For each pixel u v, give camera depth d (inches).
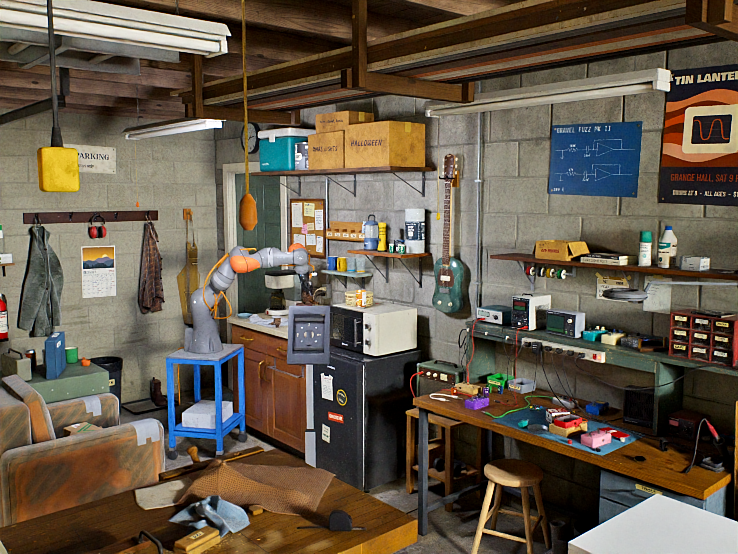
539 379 150.01
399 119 176.82
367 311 166.89
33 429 136.22
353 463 163.12
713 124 118.20
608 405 134.30
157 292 234.35
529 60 90.82
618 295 107.93
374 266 188.70
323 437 171.56
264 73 114.86
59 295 218.27
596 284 137.70
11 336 212.08
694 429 116.90
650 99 126.41
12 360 162.61
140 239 236.10
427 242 172.66
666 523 81.07
